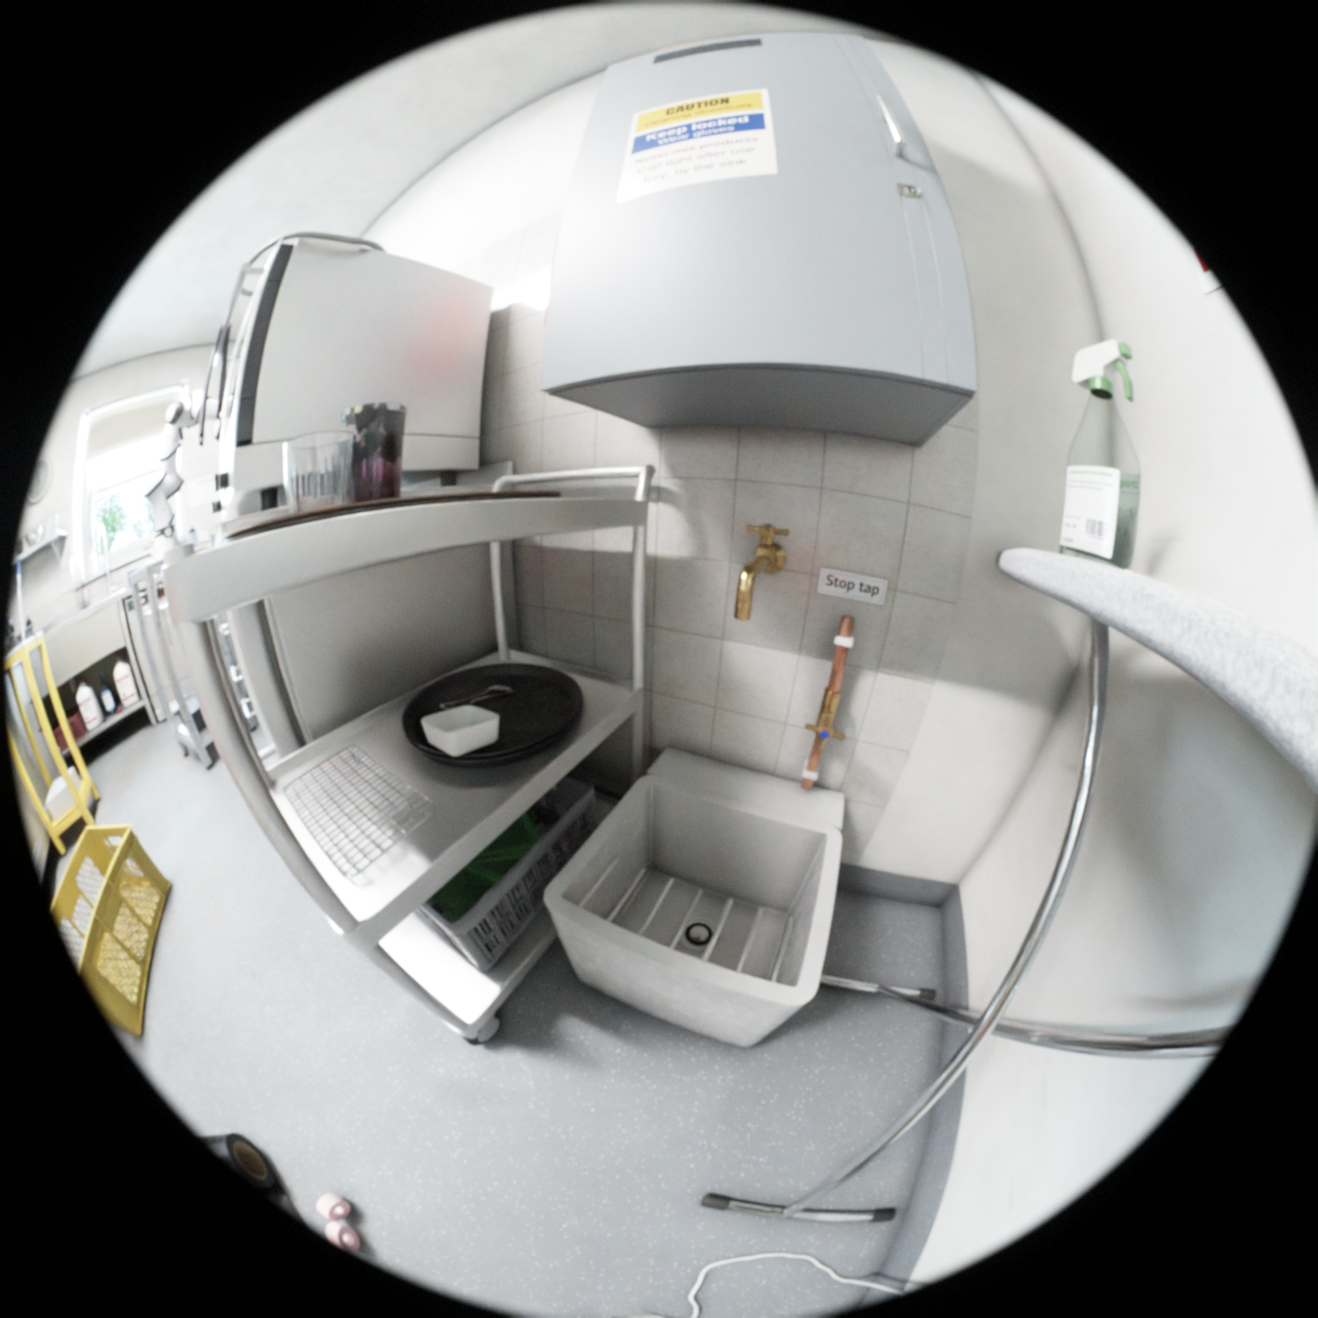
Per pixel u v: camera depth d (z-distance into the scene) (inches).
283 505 23.92
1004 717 21.58
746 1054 18.27
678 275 10.87
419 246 24.07
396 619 24.38
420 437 23.70
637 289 11.72
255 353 8.20
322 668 19.10
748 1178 8.47
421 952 18.67
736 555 26.39
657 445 25.58
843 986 22.41
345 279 10.50
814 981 14.75
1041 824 17.83
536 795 18.89
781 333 10.71
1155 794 7.61
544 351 14.50
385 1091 9.95
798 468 22.43
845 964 24.89
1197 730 5.41
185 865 15.78
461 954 18.84
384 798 16.33
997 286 10.38
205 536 49.73
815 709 27.96
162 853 14.02
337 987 16.22
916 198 4.99
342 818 14.25
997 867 21.71
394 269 13.31
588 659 35.27
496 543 29.79
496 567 30.59
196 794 25.83
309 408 14.09
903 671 24.14
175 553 3.16
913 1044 16.24
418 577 25.45
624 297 12.08
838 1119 11.91
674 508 26.93
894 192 5.24
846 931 28.11
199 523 46.45
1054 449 13.91
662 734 34.80
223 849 21.65
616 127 6.14
